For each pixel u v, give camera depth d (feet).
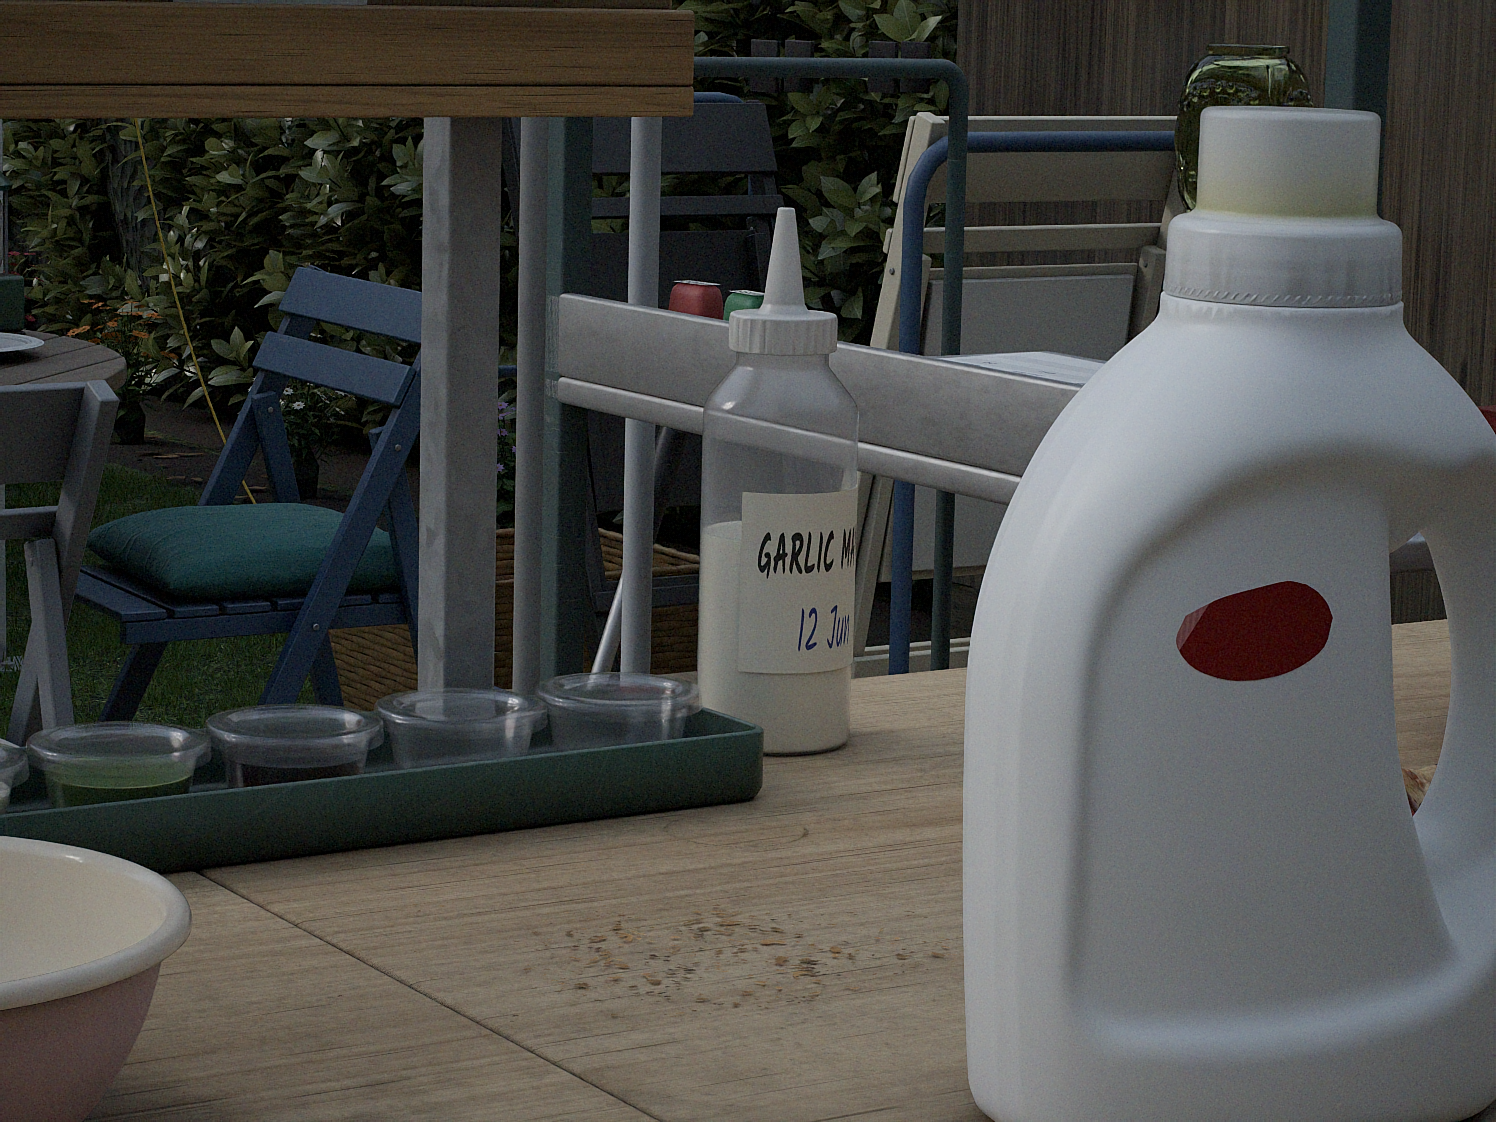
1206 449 3.164
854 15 21.952
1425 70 17.176
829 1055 3.569
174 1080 3.436
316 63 4.477
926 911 4.123
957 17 21.290
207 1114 3.338
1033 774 3.216
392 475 14.017
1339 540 3.219
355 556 13.990
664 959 3.897
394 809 4.346
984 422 7.268
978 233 14.272
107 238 32.912
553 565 8.784
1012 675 3.223
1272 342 3.202
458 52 4.579
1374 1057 3.298
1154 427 3.188
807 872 4.286
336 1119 3.334
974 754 3.289
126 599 13.984
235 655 20.651
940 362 7.388
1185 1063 3.241
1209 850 3.233
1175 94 18.760
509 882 4.204
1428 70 17.162
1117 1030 3.244
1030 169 14.269
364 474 14.004
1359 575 3.232
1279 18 18.012
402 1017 3.660
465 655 4.841
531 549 9.786
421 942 3.939
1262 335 3.206
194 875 4.198
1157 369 3.232
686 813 4.566
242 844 4.240
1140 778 3.211
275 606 14.044
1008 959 3.265
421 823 4.369
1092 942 3.238
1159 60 18.828
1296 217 3.217
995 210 20.098
